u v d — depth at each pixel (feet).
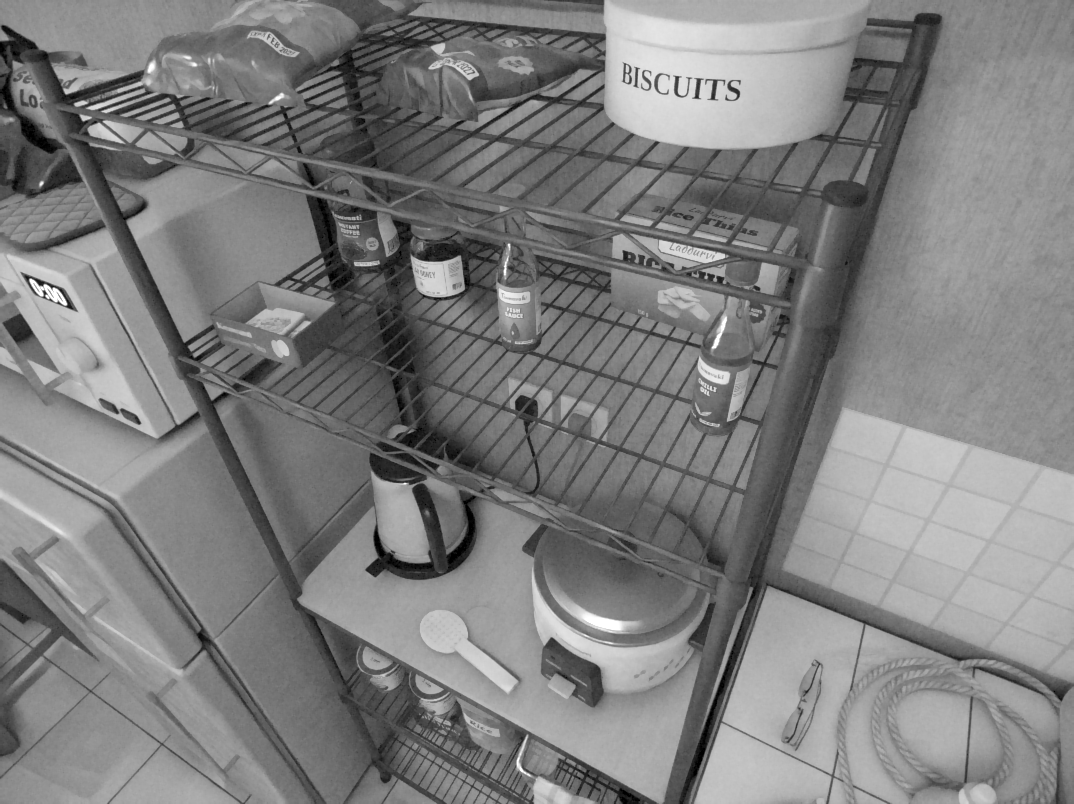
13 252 2.460
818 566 3.453
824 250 1.098
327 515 3.939
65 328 2.599
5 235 2.477
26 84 2.848
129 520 2.786
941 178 2.136
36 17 3.867
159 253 2.597
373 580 3.737
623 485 1.986
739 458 3.273
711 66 1.390
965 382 2.497
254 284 2.658
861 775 2.908
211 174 2.922
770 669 3.276
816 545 3.370
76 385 2.937
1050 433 2.457
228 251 2.869
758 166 2.390
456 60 1.589
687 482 3.555
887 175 2.102
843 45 1.417
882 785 2.876
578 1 2.249
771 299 1.203
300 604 3.697
